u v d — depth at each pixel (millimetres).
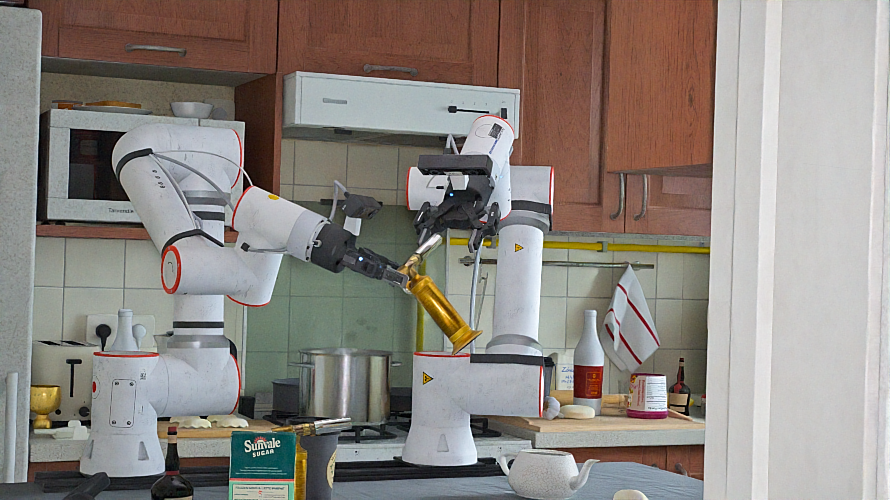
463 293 4210
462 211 2467
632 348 4360
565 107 3967
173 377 2640
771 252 897
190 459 3316
